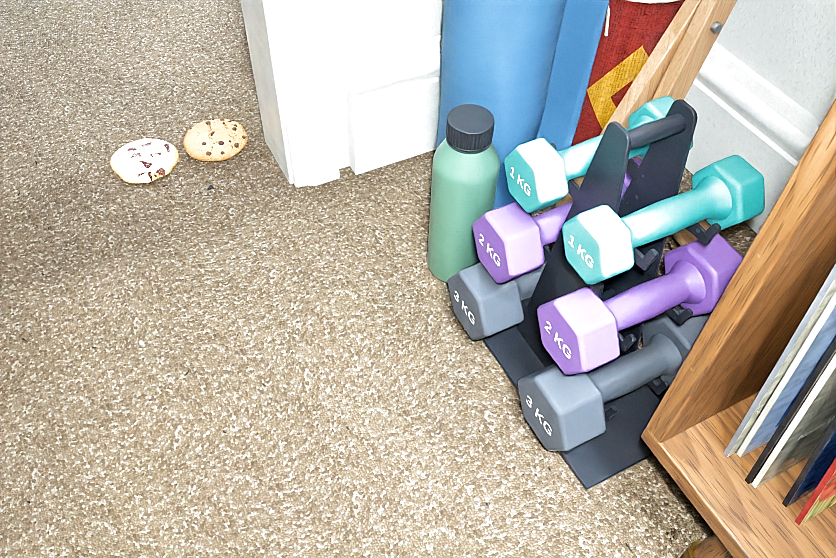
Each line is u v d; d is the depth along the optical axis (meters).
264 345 0.816
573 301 0.602
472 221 0.793
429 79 0.941
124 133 1.037
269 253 0.903
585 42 0.859
